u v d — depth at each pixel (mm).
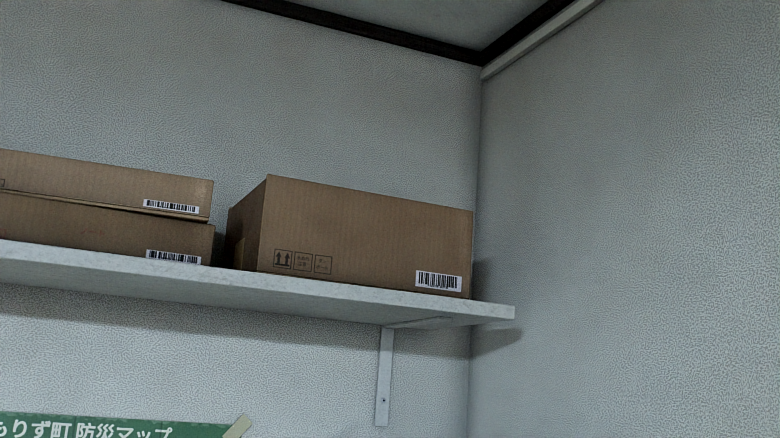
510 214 1133
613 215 913
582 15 1038
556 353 975
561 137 1040
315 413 1071
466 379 1172
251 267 872
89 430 954
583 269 950
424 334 1159
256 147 1110
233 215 1013
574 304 956
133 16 1075
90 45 1044
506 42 1201
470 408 1154
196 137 1078
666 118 853
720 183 765
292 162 1127
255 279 830
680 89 839
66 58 1028
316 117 1156
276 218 868
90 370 968
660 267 826
